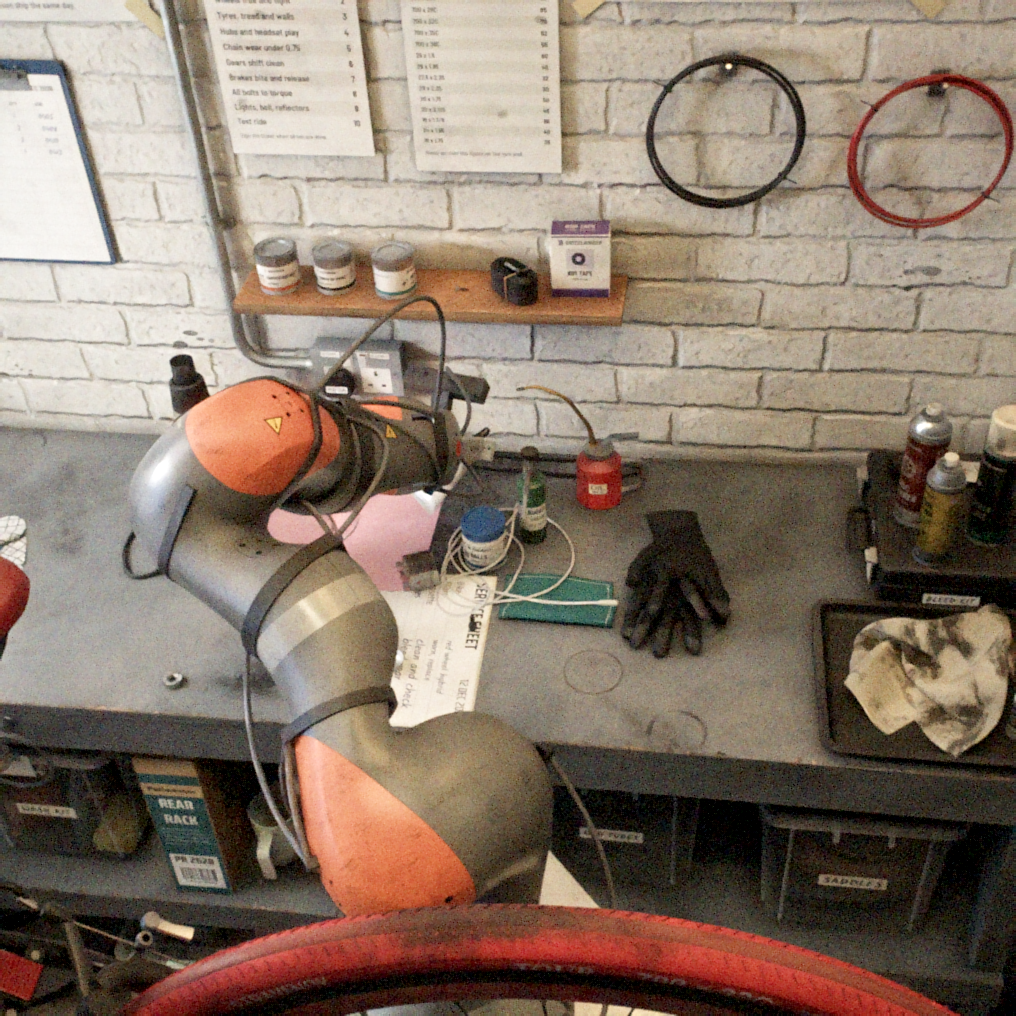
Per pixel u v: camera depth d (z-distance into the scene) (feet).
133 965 2.600
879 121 5.730
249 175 6.310
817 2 5.454
